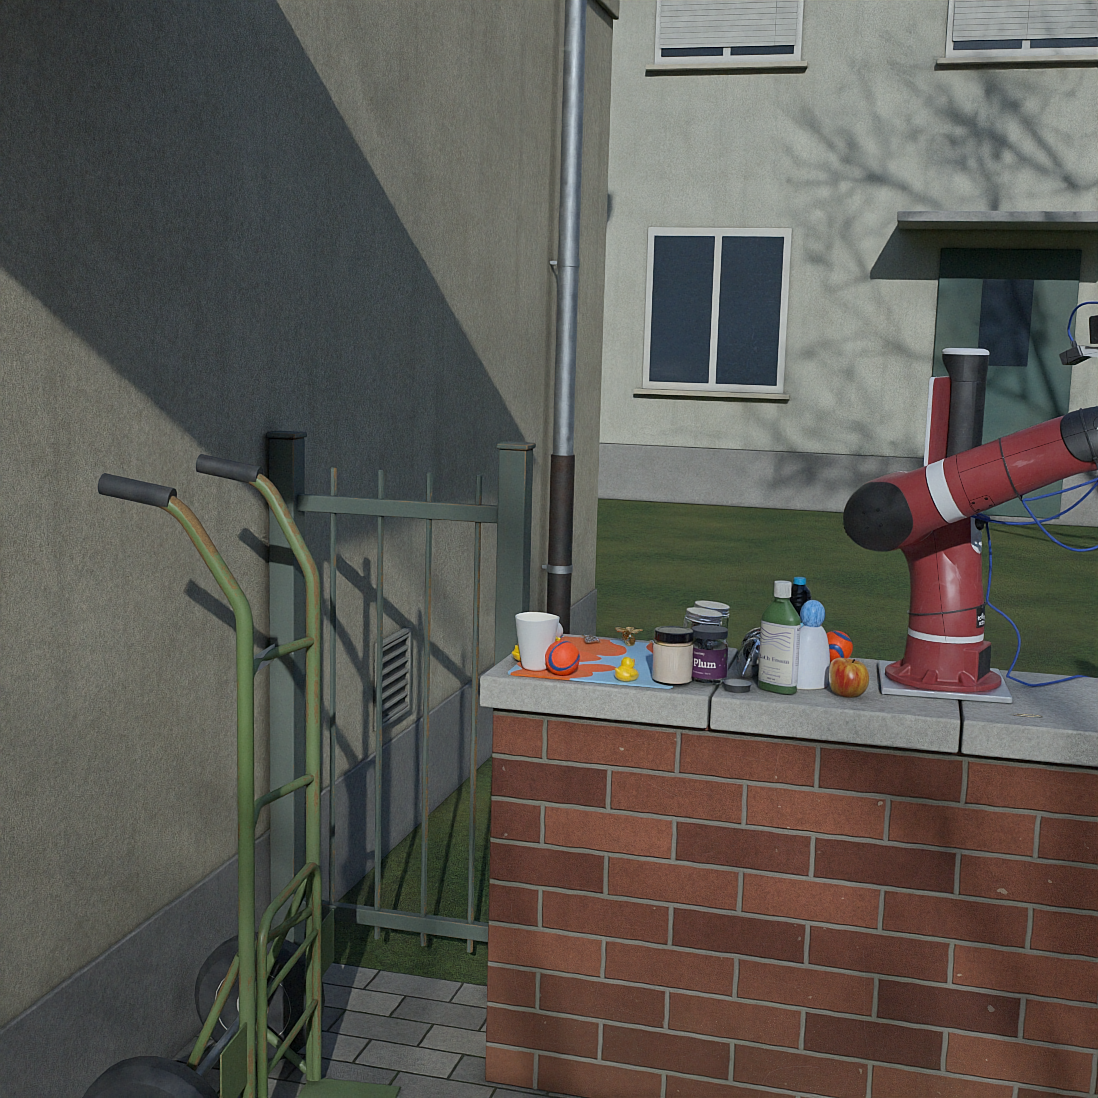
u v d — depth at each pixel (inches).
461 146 162.85
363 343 138.22
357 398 137.66
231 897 117.18
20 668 87.88
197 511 108.33
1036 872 94.10
